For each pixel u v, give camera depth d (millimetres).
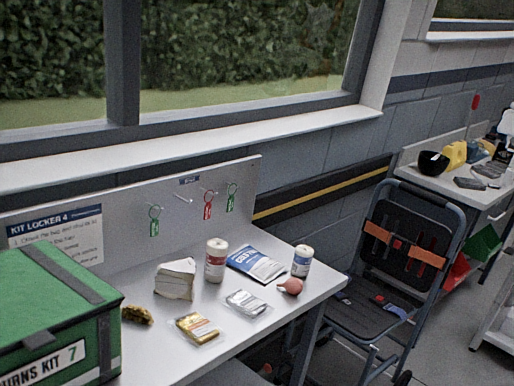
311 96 1806
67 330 801
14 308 788
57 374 833
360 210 2293
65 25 4998
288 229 1873
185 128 1379
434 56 2087
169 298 1201
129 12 1099
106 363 910
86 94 5435
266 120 1614
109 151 1192
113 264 1226
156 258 1331
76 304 821
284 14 7294
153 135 1308
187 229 1369
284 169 1662
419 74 2064
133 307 1090
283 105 1653
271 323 1192
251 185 1491
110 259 1210
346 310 1953
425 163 2258
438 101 2346
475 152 2567
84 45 5184
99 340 865
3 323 757
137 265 1290
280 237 1857
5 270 861
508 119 2055
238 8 6607
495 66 2691
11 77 4924
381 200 2023
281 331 2288
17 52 4740
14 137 1064
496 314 2594
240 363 1836
